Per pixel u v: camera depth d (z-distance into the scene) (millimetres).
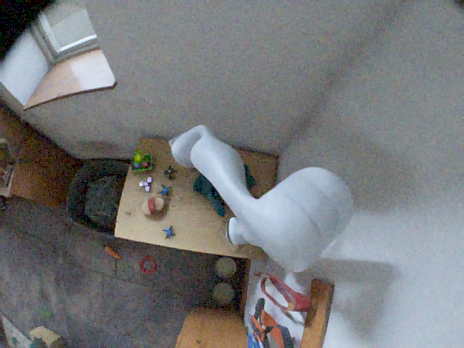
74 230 1204
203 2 207
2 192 358
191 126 794
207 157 282
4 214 828
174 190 867
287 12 237
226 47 365
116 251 1304
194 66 434
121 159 1192
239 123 756
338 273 374
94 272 1225
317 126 565
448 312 121
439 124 151
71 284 1133
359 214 337
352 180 370
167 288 1369
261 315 705
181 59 399
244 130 809
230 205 234
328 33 276
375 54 253
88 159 1141
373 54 259
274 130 782
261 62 418
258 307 619
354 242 341
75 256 1183
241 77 487
